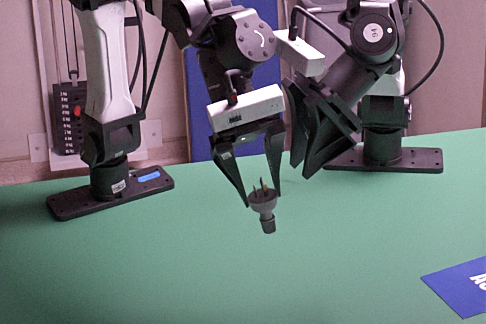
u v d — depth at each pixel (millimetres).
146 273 1594
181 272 1594
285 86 1414
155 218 1726
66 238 1682
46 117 3449
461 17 2986
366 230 1679
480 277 1560
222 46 1372
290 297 1533
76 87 3366
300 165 1863
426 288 1543
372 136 1822
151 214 1737
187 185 1814
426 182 1801
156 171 1837
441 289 1537
